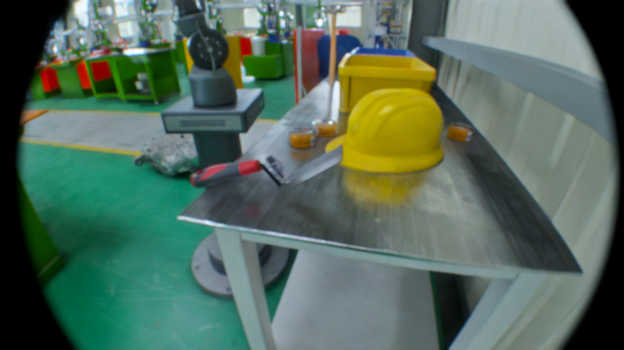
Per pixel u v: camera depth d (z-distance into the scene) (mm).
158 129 2947
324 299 908
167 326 982
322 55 2113
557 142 607
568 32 559
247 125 849
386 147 521
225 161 948
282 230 377
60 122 3352
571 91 379
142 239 1409
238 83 3748
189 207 422
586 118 341
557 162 618
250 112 879
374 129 517
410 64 1106
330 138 681
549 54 663
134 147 2510
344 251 406
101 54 4169
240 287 523
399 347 755
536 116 731
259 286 558
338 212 414
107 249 1326
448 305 1077
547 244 343
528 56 714
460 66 1527
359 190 469
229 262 487
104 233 1434
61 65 4132
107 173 2054
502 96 968
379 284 961
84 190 1825
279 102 3925
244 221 394
